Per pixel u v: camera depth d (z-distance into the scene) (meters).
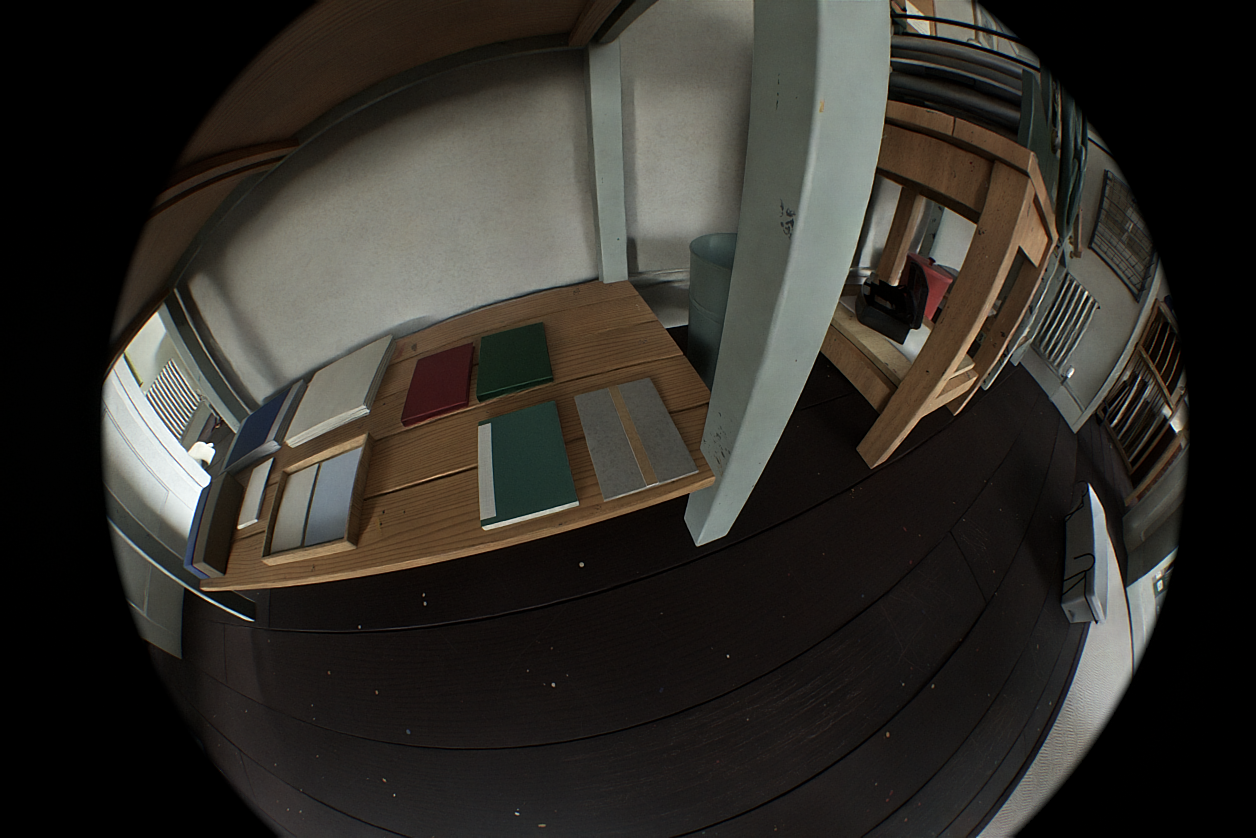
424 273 0.522
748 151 0.127
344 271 0.415
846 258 0.146
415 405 0.389
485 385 0.408
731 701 0.328
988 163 0.122
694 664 0.367
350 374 0.437
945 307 0.306
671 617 0.413
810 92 0.070
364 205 0.344
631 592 0.438
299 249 0.309
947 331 0.317
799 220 0.122
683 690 0.343
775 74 0.076
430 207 0.425
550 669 0.360
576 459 0.348
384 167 0.310
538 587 0.439
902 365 0.504
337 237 0.354
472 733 0.277
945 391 0.488
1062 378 0.647
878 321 0.556
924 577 0.403
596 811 0.215
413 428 0.385
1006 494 0.477
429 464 0.342
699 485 0.333
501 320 0.547
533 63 0.270
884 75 0.050
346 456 0.335
